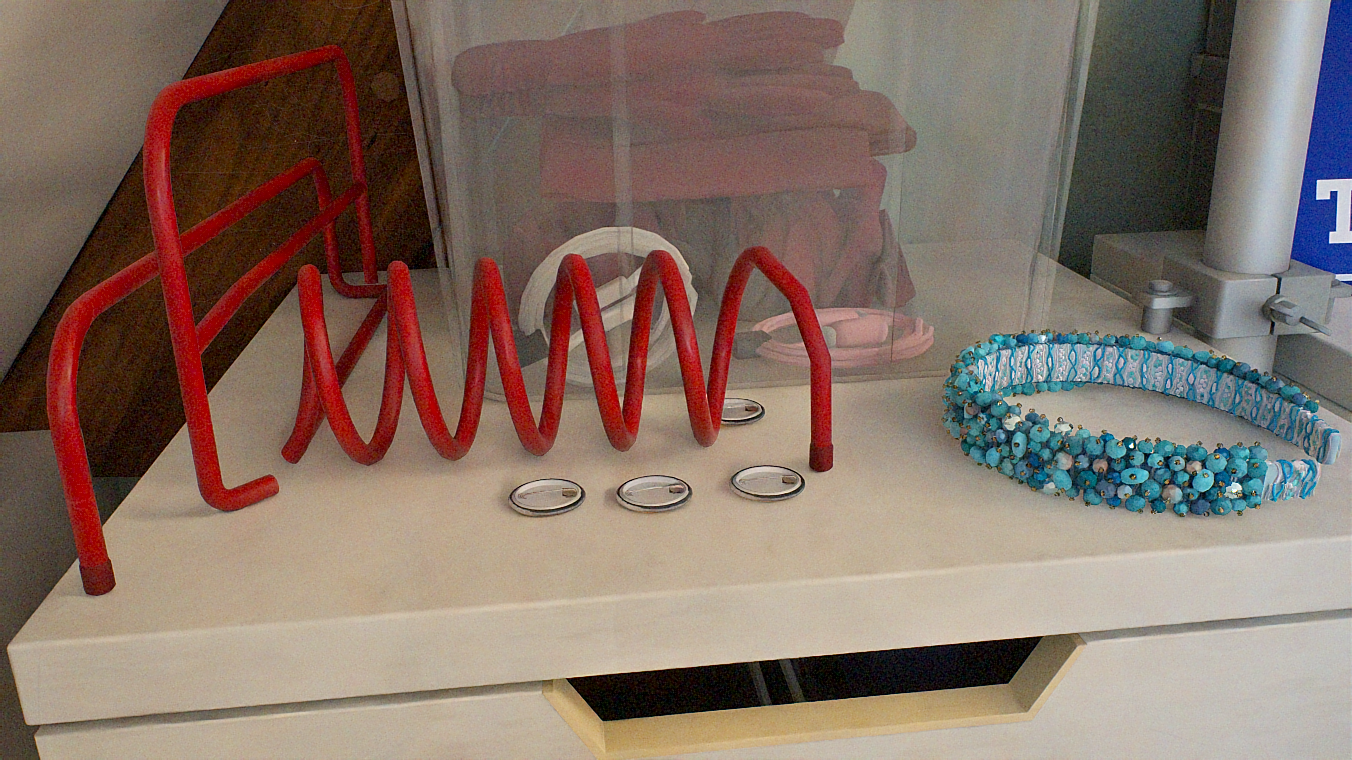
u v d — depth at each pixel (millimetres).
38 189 642
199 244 506
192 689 385
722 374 532
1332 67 697
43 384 851
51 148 618
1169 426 526
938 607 410
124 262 829
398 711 399
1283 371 677
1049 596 414
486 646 393
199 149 809
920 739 430
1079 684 430
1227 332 631
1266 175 617
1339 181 706
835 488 471
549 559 419
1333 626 435
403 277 471
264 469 504
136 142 787
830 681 540
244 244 835
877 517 445
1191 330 773
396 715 399
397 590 401
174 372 860
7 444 837
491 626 391
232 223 552
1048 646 437
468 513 457
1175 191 955
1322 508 444
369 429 546
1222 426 524
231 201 824
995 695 441
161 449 878
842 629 408
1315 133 702
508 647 394
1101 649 426
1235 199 629
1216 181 640
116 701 383
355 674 391
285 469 503
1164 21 907
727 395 578
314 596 398
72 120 623
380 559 422
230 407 579
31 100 544
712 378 532
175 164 811
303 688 390
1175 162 947
